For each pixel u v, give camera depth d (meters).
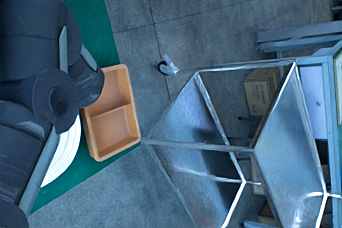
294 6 3.668
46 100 0.077
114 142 0.644
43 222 1.369
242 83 2.741
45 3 0.079
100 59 0.617
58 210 1.422
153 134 1.523
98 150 0.614
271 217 2.941
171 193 2.029
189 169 1.755
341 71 2.014
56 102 0.080
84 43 0.589
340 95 2.005
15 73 0.076
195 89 1.784
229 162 2.097
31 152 0.072
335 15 5.066
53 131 0.079
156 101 1.901
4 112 0.072
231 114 2.609
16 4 0.076
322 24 2.561
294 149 1.511
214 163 1.954
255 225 2.663
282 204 1.405
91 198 1.556
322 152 3.406
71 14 0.102
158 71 1.909
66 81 0.084
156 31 1.889
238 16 2.657
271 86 2.658
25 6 0.077
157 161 1.532
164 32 1.945
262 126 1.221
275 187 1.341
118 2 1.662
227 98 2.553
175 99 1.630
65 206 1.449
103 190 1.611
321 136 2.099
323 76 1.960
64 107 0.082
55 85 0.080
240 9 2.681
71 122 0.085
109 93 0.632
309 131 1.668
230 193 2.113
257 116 2.809
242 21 2.713
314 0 4.255
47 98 0.077
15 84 0.077
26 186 0.071
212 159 1.936
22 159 0.070
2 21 0.077
